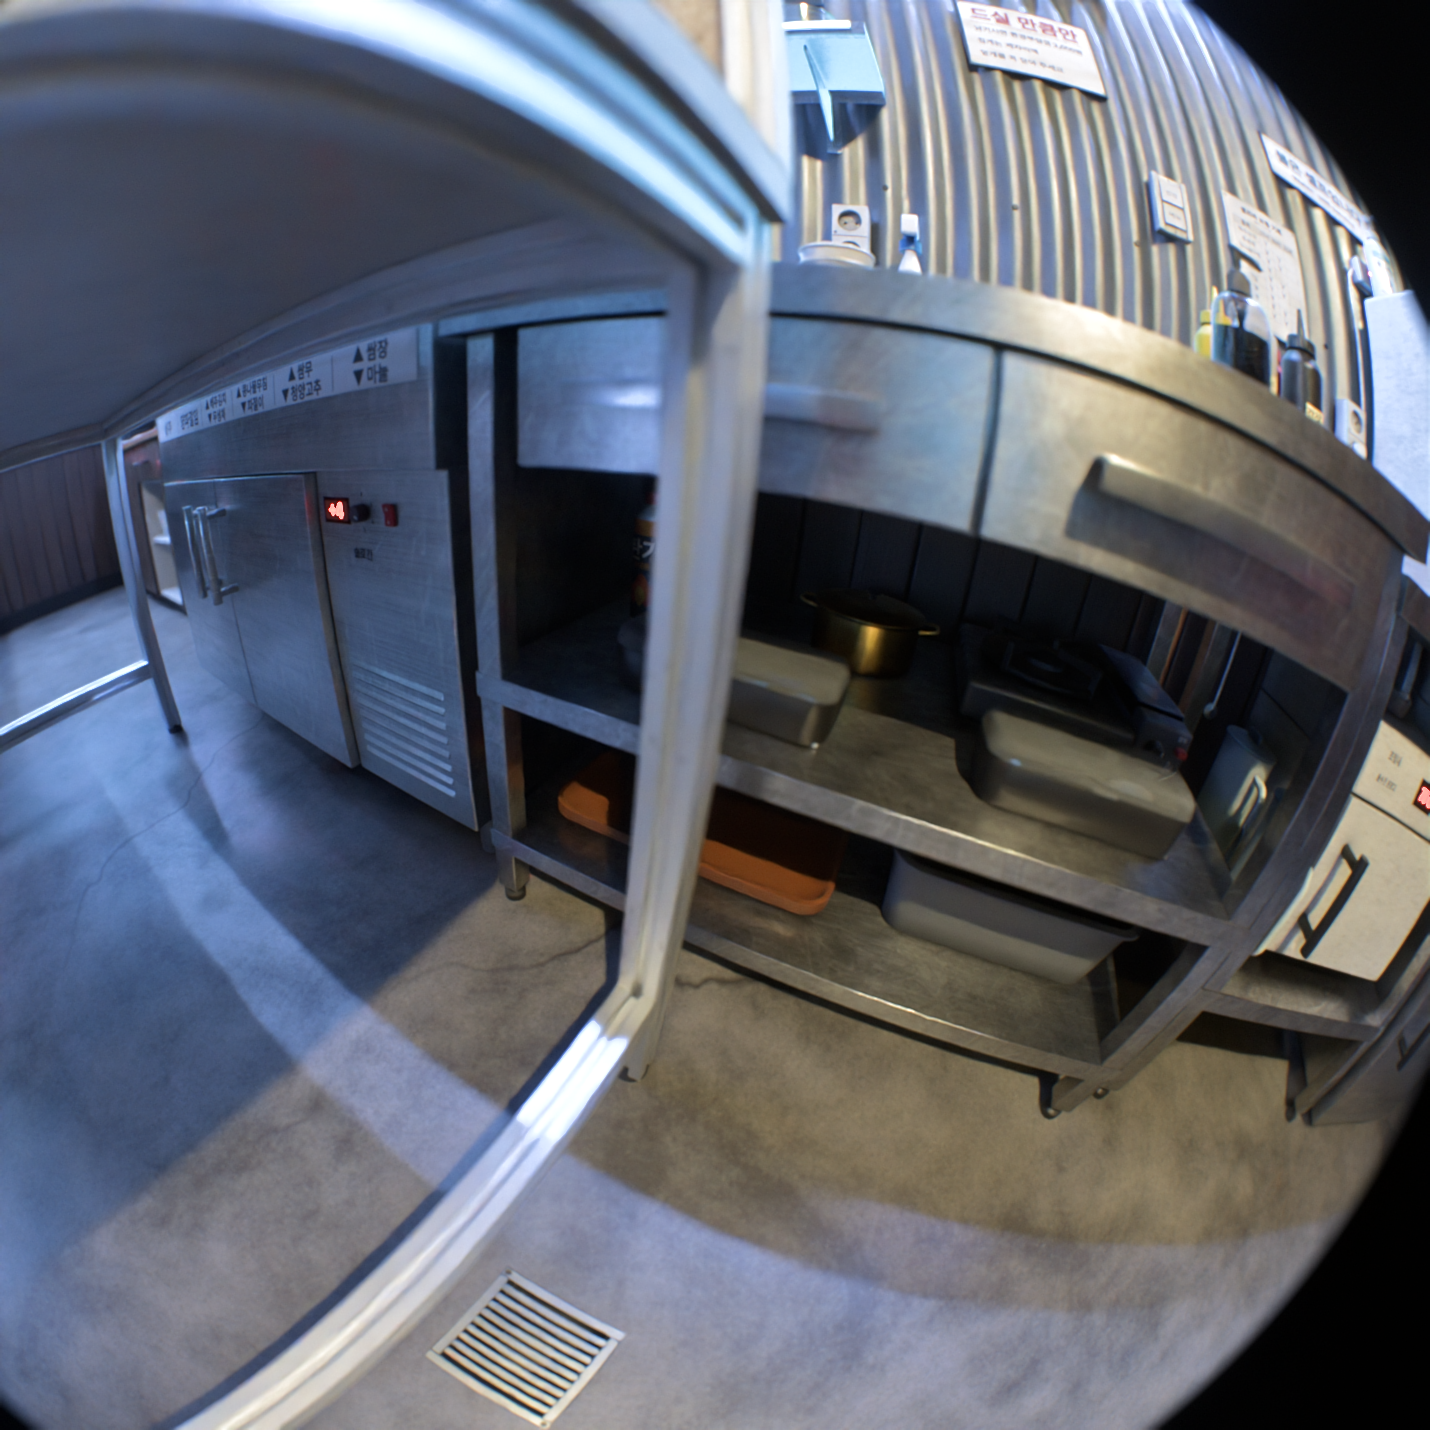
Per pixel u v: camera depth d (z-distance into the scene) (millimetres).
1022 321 240
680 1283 372
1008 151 424
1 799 918
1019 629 657
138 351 387
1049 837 417
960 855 437
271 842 956
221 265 239
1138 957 649
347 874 906
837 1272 357
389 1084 579
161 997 615
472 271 305
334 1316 204
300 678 950
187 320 340
